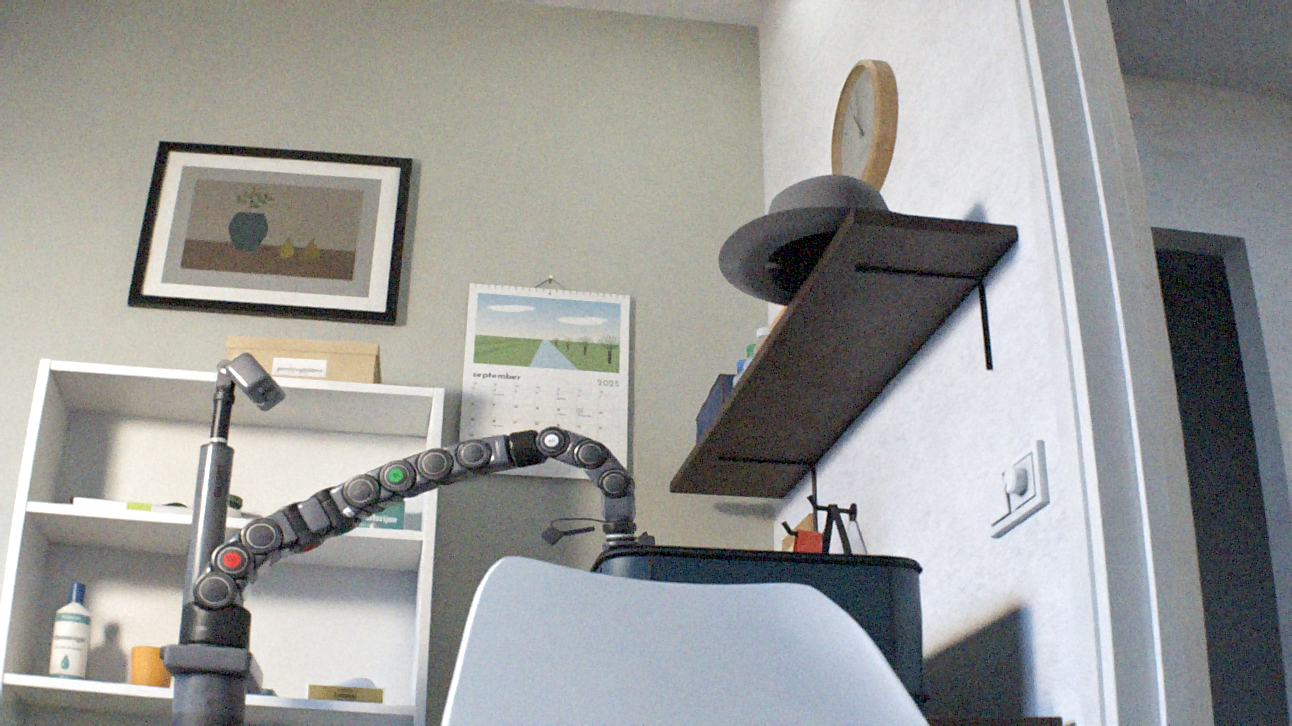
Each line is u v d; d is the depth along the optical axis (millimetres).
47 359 2513
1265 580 4181
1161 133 3477
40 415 2467
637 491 2856
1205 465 4312
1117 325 1653
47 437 2530
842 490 2466
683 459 2900
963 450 1960
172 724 2011
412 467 2172
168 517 2437
